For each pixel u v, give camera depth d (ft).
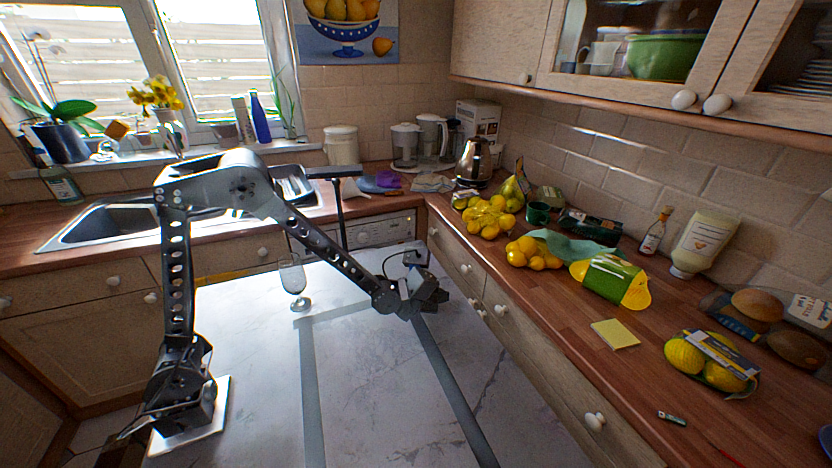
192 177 1.258
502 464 1.829
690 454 1.692
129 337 4.017
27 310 3.389
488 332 2.675
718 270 2.888
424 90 5.650
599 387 2.109
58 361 3.828
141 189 4.774
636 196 3.474
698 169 2.885
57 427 4.017
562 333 2.404
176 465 1.818
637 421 1.879
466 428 2.001
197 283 3.956
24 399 3.677
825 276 2.284
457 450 1.892
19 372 3.746
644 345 2.310
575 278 2.905
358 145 5.274
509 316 3.113
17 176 4.105
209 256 3.845
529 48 3.281
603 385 2.073
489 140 5.579
